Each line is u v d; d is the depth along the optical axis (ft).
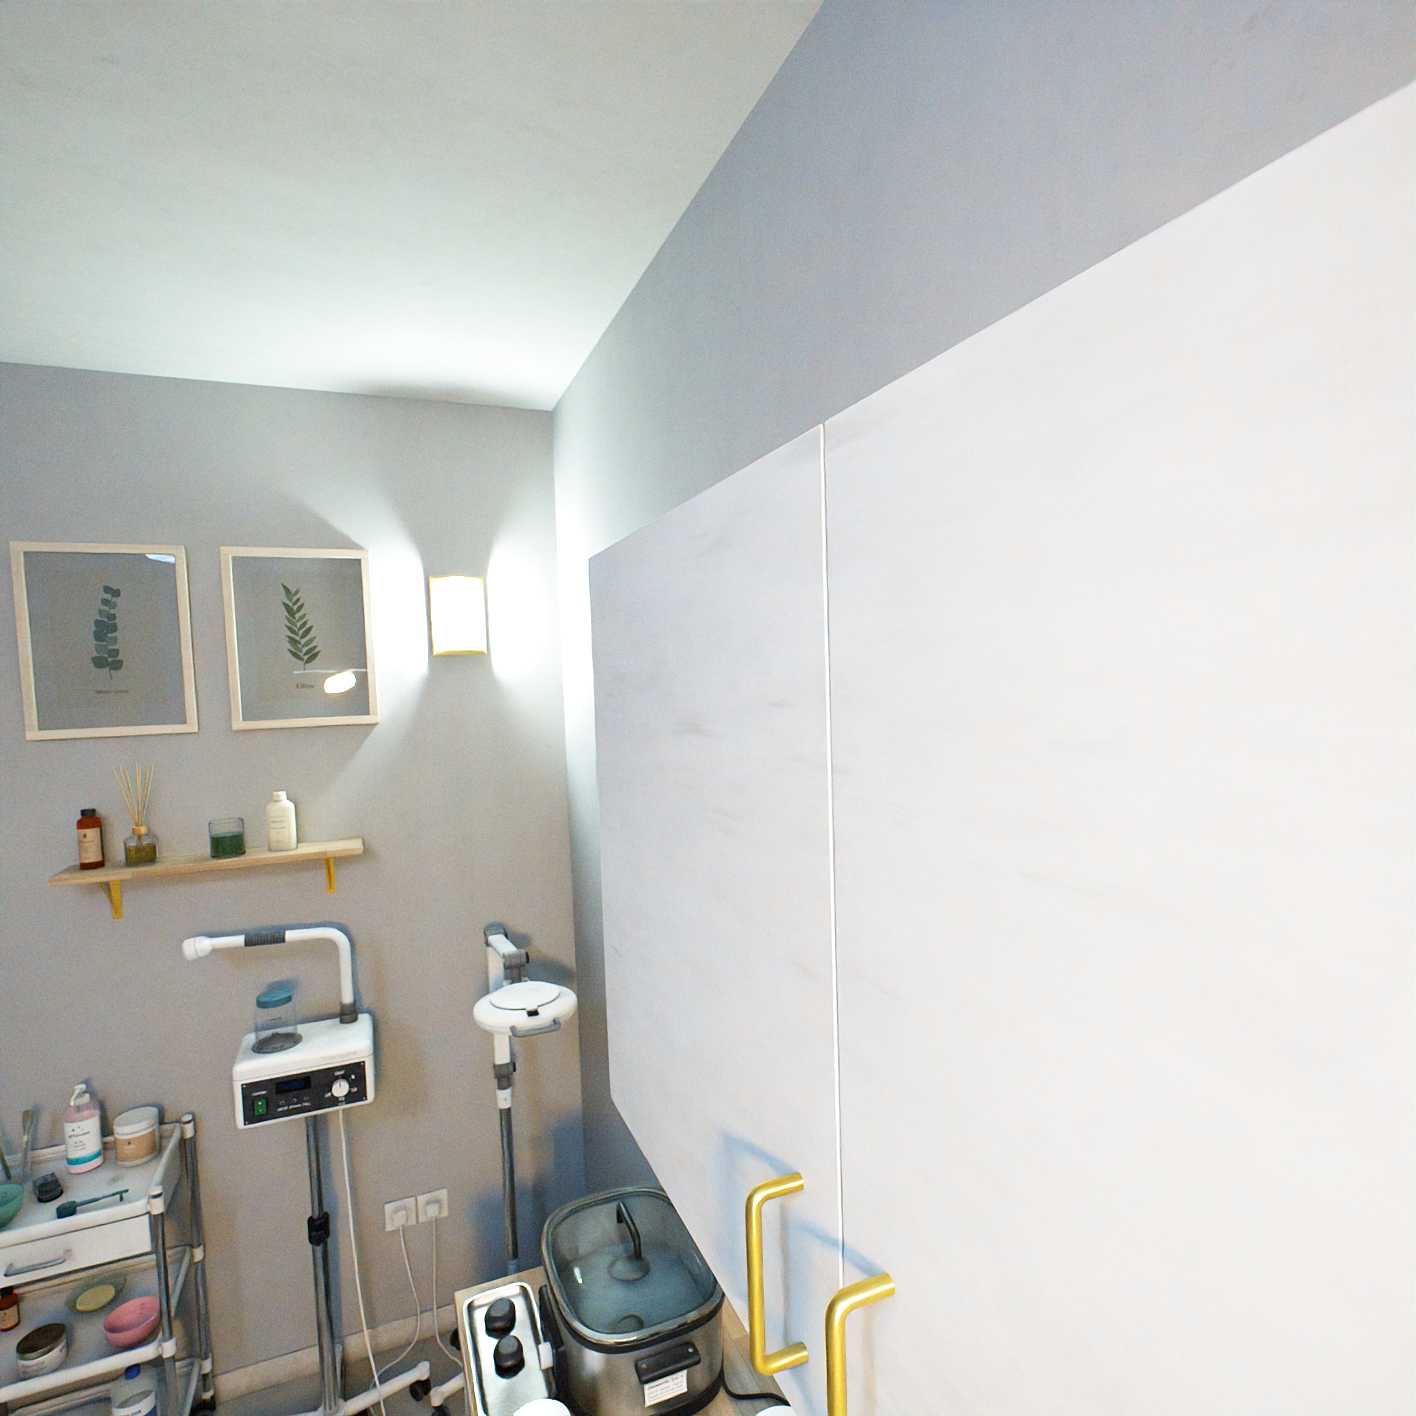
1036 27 2.267
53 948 6.755
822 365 3.391
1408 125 0.616
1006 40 2.370
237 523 7.107
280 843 7.054
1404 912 0.646
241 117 3.780
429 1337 8.018
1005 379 1.009
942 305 2.687
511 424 7.933
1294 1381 0.747
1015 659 1.019
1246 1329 0.787
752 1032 1.820
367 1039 6.536
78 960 6.823
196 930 7.135
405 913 7.778
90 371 6.666
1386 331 0.636
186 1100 7.167
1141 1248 0.893
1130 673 0.866
